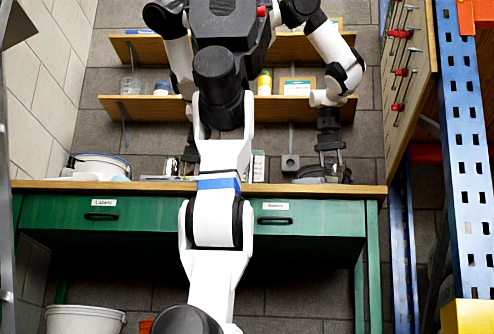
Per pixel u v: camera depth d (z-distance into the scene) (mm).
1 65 1733
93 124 2853
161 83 2718
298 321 2392
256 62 1714
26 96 2357
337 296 2416
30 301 2415
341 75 1832
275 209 1984
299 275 2465
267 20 1733
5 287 1483
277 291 2448
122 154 2773
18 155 2297
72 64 2820
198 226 1492
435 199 2537
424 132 2321
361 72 1890
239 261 1496
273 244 2059
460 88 1431
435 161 2391
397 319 2130
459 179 1340
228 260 1486
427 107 2124
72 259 2495
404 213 2350
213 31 1620
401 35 1746
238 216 1497
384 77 2344
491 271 1253
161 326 1122
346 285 2430
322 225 1947
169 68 2938
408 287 2234
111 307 2490
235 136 2752
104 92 2920
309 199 1988
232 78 1503
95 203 2057
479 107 1406
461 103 1415
